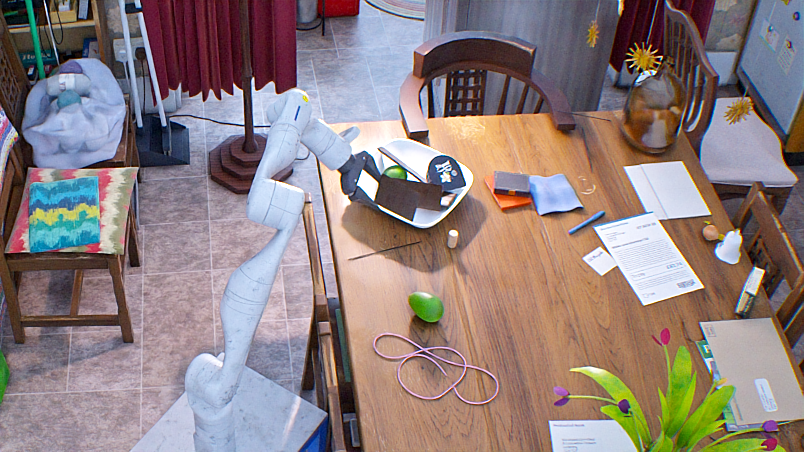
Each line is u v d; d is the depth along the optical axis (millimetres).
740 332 2236
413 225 2565
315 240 2466
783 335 2218
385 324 2409
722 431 2063
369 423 2221
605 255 2474
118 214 3145
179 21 3795
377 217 2660
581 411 2163
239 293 1984
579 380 2222
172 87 4071
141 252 3696
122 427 3175
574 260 2477
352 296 2482
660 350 2246
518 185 2642
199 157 4024
